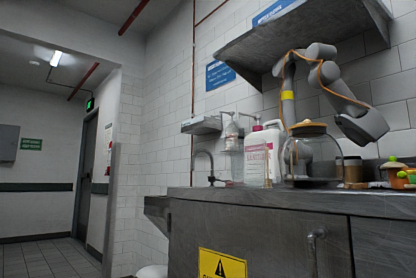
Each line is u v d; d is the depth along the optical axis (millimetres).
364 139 762
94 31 2423
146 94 2554
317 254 485
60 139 4497
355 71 975
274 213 574
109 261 2194
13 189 3968
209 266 722
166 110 2170
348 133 772
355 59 981
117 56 2529
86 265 2863
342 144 979
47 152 4345
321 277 474
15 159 3945
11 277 2492
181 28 2144
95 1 2234
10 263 2923
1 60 3331
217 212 725
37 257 3161
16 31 2029
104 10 2350
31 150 4209
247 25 1497
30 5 2119
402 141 828
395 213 388
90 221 3529
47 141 4370
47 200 4241
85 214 4023
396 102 856
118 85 2567
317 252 486
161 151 2146
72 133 4632
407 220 393
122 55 2564
